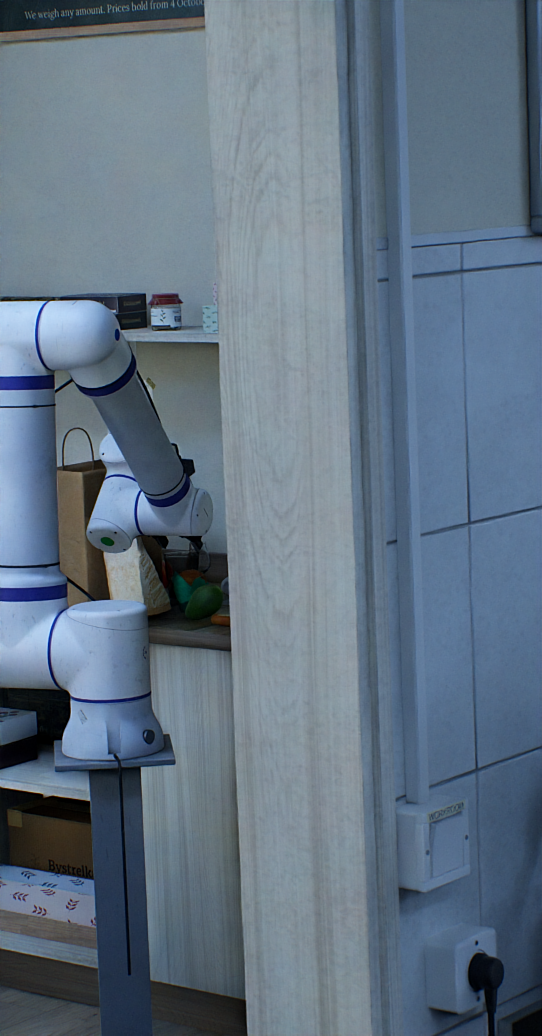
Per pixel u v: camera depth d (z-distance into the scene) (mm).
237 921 5817
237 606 2692
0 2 6598
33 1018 6120
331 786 2648
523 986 2873
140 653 5264
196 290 6344
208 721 5794
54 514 5327
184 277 6361
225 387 2665
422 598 2662
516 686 2833
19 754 6408
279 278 2606
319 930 2681
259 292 2623
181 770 5861
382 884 2648
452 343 2708
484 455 2764
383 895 2649
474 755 2778
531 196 2797
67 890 6371
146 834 5949
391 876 2654
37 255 6643
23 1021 6102
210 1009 5962
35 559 5300
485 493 2769
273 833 2702
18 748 6404
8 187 6673
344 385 2574
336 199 2552
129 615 5238
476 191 2727
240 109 2609
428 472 2688
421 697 2669
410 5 2622
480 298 2743
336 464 2592
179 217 6347
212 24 2617
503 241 2770
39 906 6288
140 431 5428
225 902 5831
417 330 2661
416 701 2665
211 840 5833
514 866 2848
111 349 5237
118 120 6424
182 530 5662
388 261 2615
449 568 2726
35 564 5300
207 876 5854
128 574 5945
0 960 6354
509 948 2848
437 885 2664
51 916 6264
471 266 2727
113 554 5980
